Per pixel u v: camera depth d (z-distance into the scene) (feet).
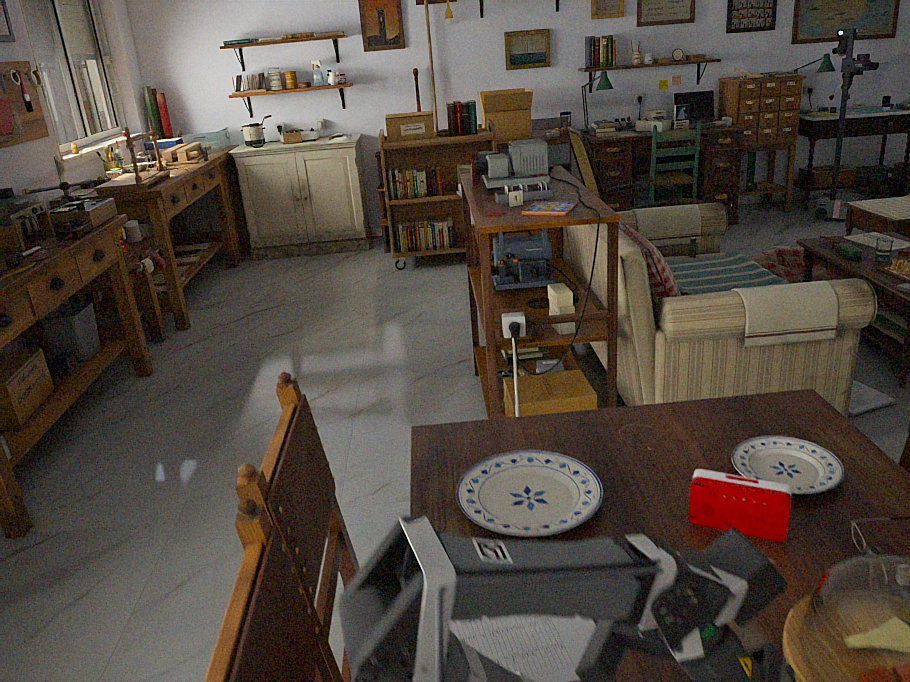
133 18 18.111
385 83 19.015
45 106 13.674
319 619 3.914
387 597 1.929
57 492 9.345
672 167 17.386
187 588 7.442
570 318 7.856
